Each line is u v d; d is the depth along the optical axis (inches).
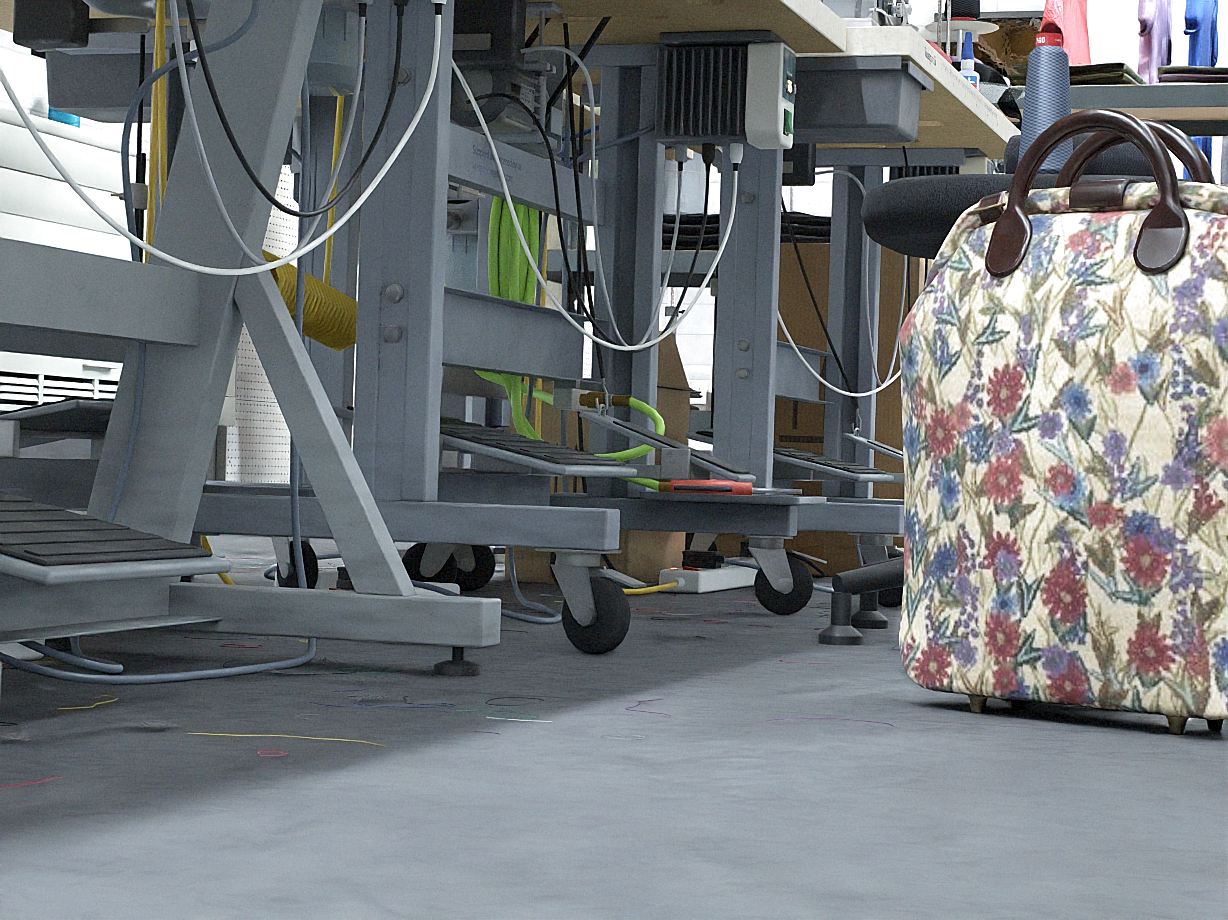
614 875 43.61
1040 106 105.72
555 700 75.14
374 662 86.72
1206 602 70.10
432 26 95.88
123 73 128.07
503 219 117.40
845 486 162.99
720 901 41.36
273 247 244.62
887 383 156.97
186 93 73.32
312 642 86.08
